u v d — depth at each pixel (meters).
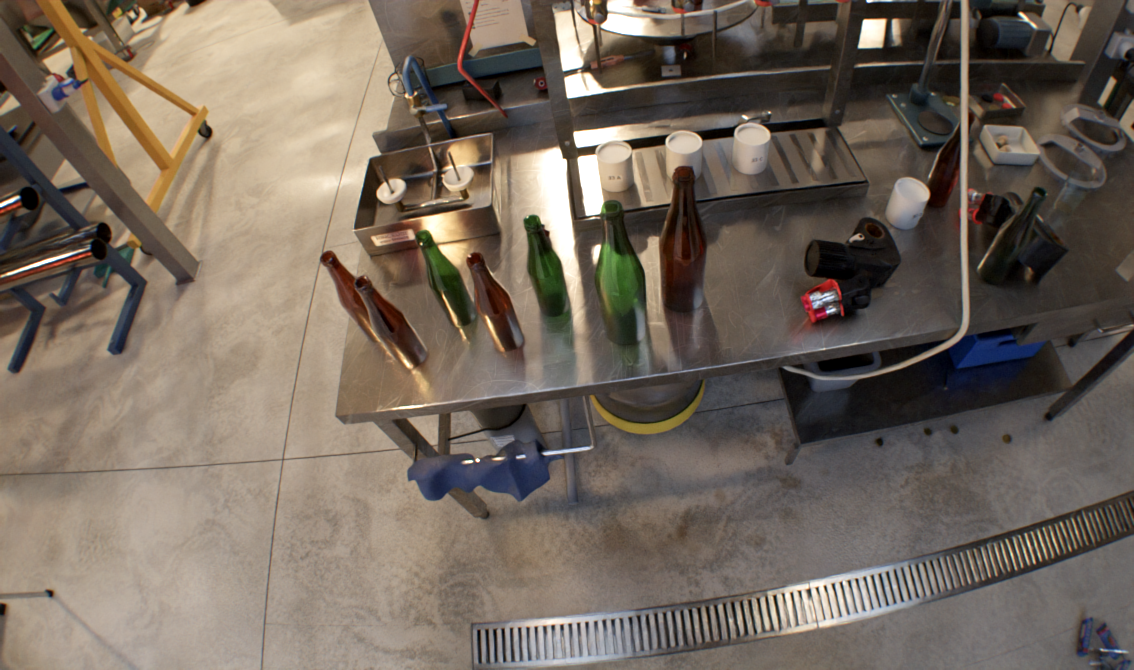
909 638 1.355
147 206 2.216
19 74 1.489
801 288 1.032
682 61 1.479
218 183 2.933
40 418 2.192
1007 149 1.131
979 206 1.007
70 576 1.735
